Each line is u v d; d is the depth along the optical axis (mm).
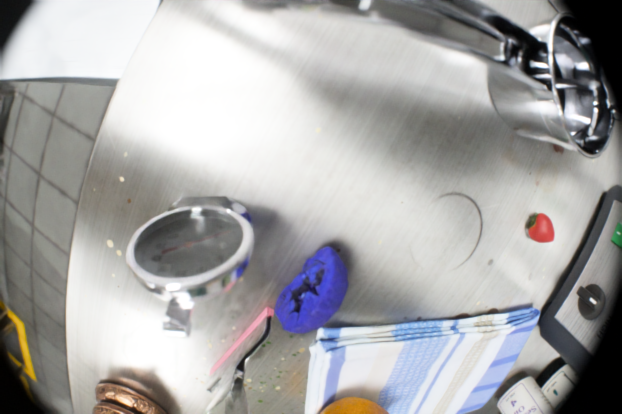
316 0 76
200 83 167
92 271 200
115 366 231
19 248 1122
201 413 249
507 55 107
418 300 213
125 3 226
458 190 190
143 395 241
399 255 201
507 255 206
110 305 209
